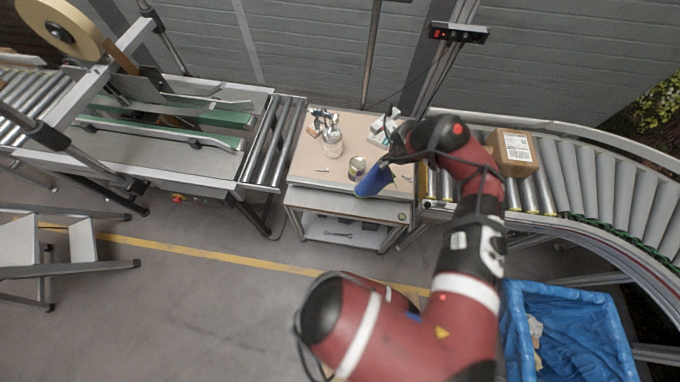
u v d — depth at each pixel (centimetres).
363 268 175.0
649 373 149.8
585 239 107.5
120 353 149.0
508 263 178.7
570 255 182.3
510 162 105.0
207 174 112.8
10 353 147.9
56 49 217.2
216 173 113.1
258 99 135.4
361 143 122.0
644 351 108.3
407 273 174.0
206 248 179.2
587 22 144.2
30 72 145.0
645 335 154.8
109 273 169.9
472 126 129.6
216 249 179.0
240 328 156.4
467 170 48.6
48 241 179.2
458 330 28.8
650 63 158.2
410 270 175.0
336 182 111.6
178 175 112.5
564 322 125.7
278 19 171.7
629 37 147.4
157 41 203.9
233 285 168.0
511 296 111.5
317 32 175.4
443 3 147.2
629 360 100.2
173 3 173.7
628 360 100.1
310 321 28.1
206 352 150.1
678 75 158.2
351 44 179.2
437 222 122.0
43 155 116.0
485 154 48.2
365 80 117.7
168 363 147.2
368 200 118.7
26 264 128.7
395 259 178.3
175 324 156.6
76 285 166.0
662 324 147.7
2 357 146.9
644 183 113.7
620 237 102.1
